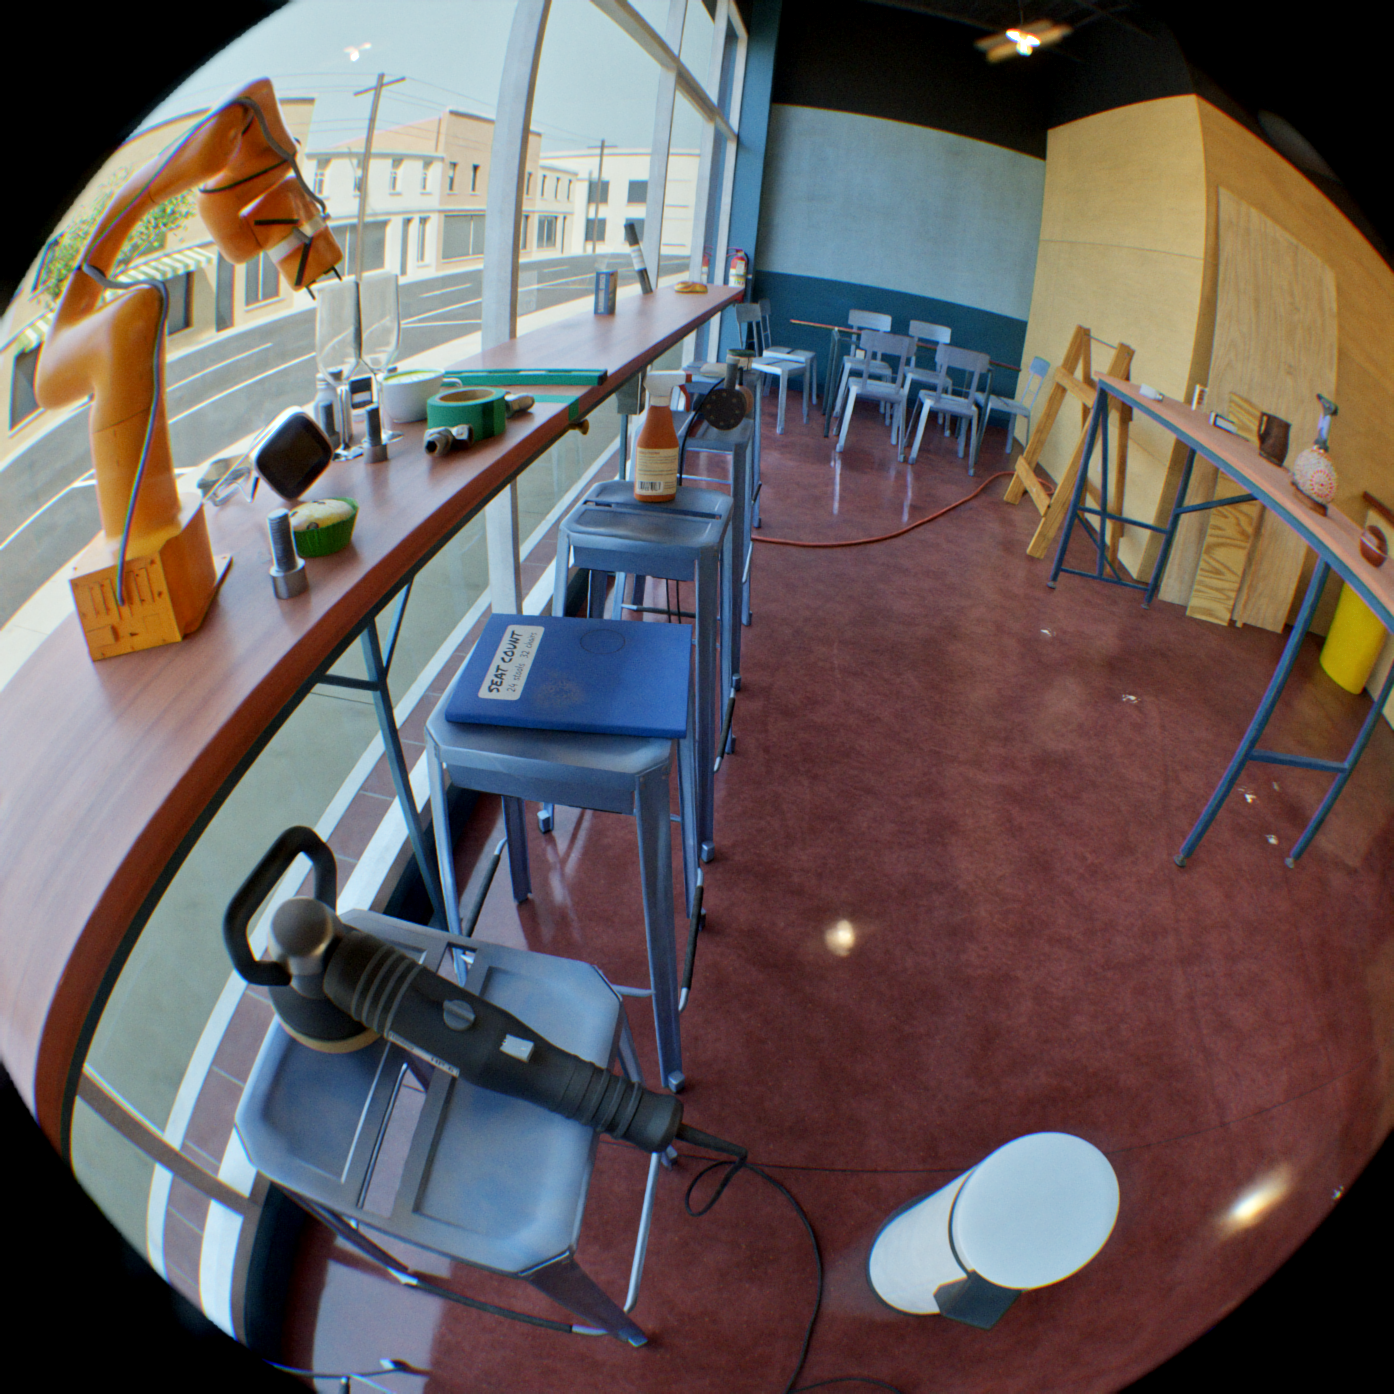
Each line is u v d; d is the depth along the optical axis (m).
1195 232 2.277
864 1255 0.923
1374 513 2.643
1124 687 2.490
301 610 0.459
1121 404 2.874
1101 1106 1.147
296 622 0.446
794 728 2.132
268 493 0.649
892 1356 0.719
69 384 0.289
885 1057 1.287
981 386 5.667
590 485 3.228
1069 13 2.211
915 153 4.491
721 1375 0.698
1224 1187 0.870
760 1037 1.320
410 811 1.216
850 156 4.612
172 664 0.392
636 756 0.835
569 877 1.616
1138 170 2.689
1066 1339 0.656
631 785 0.821
